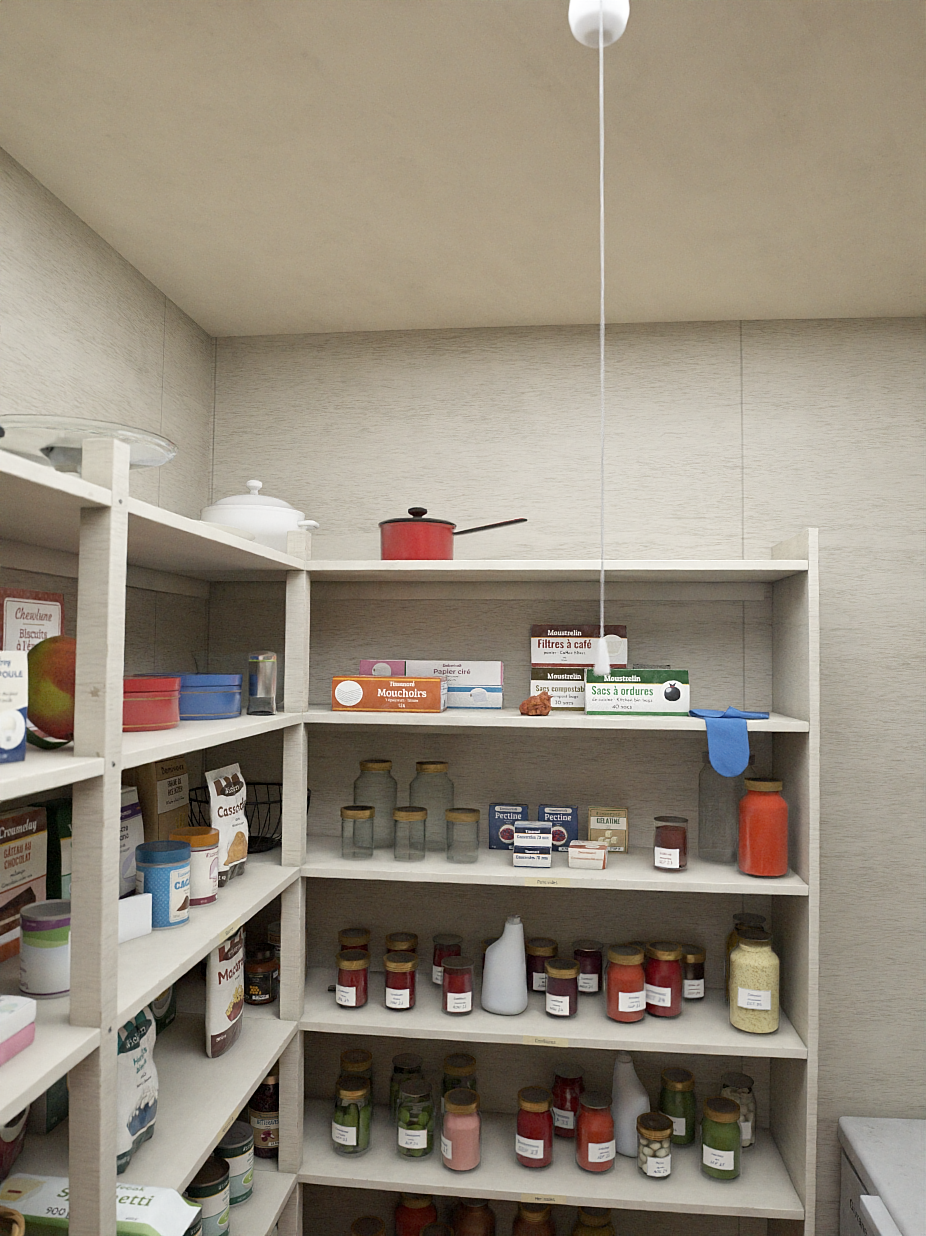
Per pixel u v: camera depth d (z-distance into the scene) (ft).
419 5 3.231
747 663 6.202
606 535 6.358
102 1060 3.112
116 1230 3.273
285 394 6.688
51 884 4.150
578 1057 6.215
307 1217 6.388
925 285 5.639
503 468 6.467
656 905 6.200
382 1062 6.375
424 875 5.450
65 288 4.746
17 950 3.833
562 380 6.445
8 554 4.178
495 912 6.330
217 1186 4.751
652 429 6.353
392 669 6.230
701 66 3.554
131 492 5.526
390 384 6.595
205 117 3.940
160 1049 5.055
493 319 6.379
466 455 6.504
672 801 6.220
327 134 4.077
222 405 6.743
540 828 5.580
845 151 4.141
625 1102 5.715
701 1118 6.096
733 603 6.232
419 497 6.531
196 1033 5.284
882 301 5.918
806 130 3.981
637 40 3.406
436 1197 6.285
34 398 4.480
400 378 6.588
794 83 3.645
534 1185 5.362
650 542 6.319
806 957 5.206
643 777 6.251
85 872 3.137
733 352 6.310
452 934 6.266
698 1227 6.063
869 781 6.069
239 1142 5.163
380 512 6.560
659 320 6.351
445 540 5.856
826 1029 6.026
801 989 5.299
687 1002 5.851
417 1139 5.603
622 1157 5.674
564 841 6.048
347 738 6.513
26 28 3.338
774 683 6.096
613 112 3.882
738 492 6.262
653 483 6.335
